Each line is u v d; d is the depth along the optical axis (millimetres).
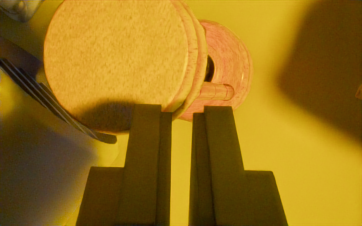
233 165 89
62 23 122
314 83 197
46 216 173
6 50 203
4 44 201
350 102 194
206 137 100
